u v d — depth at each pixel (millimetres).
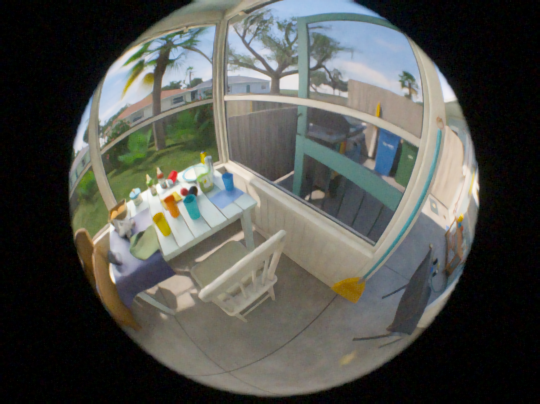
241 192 975
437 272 714
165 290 985
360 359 359
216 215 821
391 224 603
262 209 1399
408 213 485
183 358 352
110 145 593
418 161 401
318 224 933
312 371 404
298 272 1291
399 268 1123
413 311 235
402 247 1334
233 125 1480
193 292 1054
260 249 471
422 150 366
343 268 951
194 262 1317
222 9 409
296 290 1148
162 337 486
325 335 754
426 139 329
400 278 1017
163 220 636
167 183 1067
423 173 377
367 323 740
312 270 1234
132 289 402
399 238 510
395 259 1232
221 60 941
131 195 804
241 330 825
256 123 1664
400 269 1108
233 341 721
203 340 661
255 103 5173
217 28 659
